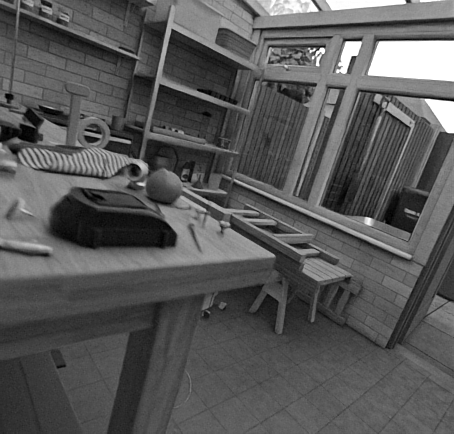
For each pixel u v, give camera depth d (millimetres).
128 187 563
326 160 2438
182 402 1240
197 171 3013
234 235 465
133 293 298
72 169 531
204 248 381
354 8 2256
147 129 2273
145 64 2472
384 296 2070
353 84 2294
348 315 2242
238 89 3105
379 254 2100
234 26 2845
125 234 315
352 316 2220
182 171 2906
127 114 2519
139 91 2520
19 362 807
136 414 457
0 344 306
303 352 1786
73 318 348
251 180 2986
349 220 2299
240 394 1362
